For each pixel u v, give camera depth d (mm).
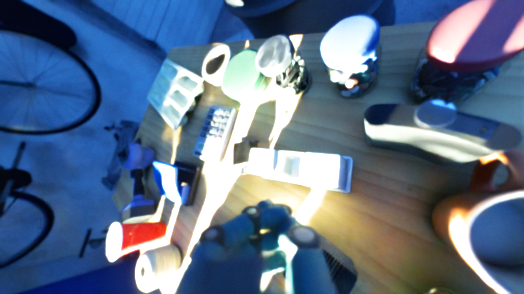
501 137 117
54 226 1635
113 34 1549
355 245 236
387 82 257
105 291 1209
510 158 130
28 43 1235
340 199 258
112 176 1041
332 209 261
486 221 176
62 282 1169
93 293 1172
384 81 259
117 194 695
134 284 1326
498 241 169
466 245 124
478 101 201
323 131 293
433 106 128
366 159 250
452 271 185
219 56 481
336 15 566
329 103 298
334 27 212
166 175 407
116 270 1379
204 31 2098
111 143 1777
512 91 189
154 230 443
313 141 299
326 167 207
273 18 577
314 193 280
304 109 321
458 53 144
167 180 407
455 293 179
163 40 1804
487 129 119
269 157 253
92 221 1856
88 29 1429
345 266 200
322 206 269
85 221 1808
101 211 1892
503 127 118
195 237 405
